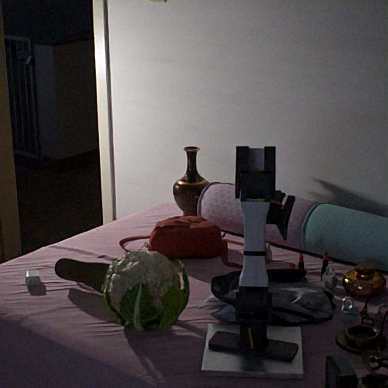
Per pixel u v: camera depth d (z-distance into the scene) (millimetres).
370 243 2415
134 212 3267
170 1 2889
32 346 2167
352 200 2632
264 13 2662
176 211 2952
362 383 1870
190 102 2947
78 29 6653
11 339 2220
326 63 2567
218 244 2547
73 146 5344
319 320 2156
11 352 2236
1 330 2239
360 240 2434
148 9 2961
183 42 2899
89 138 5435
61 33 6532
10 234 3970
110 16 3085
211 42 2823
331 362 1749
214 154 2938
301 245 2571
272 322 2168
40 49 5131
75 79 5245
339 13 2497
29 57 5190
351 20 2478
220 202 2716
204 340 2080
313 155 2681
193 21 2849
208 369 1922
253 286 1990
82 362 2051
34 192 4950
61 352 2095
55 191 4962
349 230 2459
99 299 2304
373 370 1797
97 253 2591
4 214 3904
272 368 1923
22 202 4786
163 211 2954
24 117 6422
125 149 3211
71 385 2103
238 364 1942
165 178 3117
